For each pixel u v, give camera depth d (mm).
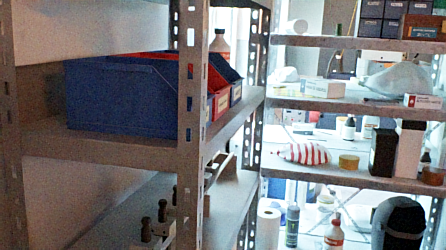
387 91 1658
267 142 2084
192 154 652
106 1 1088
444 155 1640
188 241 691
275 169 1679
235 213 1183
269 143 2050
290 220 1957
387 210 1808
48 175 917
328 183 1643
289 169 1676
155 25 1424
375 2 1610
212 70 994
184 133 647
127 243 996
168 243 862
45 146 713
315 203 3400
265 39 1426
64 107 951
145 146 674
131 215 1142
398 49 1473
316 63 7306
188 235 688
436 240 1959
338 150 1983
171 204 991
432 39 1459
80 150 700
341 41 1510
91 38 1035
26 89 819
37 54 841
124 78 709
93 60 818
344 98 1666
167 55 1010
